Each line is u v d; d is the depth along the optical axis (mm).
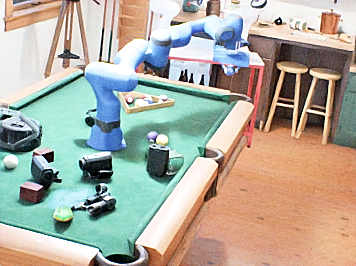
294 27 5557
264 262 3572
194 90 3819
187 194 2423
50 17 5605
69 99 3496
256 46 5448
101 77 2760
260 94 5571
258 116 5639
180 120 3380
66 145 2865
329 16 5514
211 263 3496
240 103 3645
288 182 4684
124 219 2274
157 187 2560
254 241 3786
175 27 3067
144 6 6209
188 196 2407
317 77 5410
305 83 5989
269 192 4477
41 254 1932
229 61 3327
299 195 4488
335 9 5722
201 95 3829
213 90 3836
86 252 1950
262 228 3954
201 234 3791
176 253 2398
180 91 3860
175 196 2394
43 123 3095
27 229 2045
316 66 5910
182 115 3464
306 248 3780
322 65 5891
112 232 2177
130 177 2620
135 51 2883
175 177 2575
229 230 3879
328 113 5479
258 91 5099
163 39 2907
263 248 3720
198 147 2939
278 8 5864
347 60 5284
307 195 4505
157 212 2260
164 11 4957
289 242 3825
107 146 2851
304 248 3777
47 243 1973
